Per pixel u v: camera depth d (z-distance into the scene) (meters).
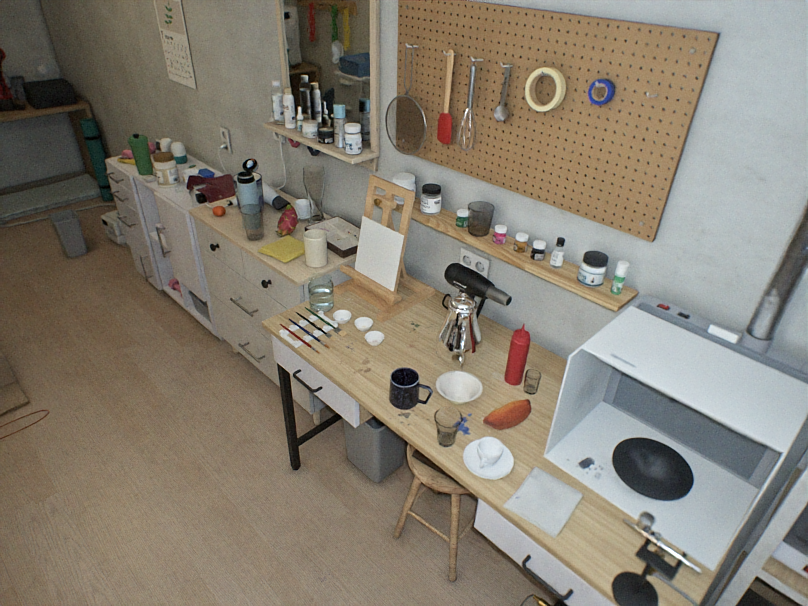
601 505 1.287
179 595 1.825
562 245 1.535
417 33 1.663
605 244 1.505
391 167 2.002
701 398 1.115
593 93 1.329
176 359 2.802
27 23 4.024
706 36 1.137
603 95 1.353
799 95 1.080
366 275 1.949
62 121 4.439
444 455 1.397
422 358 1.708
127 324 3.032
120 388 2.619
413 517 2.089
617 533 1.228
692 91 1.196
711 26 1.139
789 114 1.103
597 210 1.463
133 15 3.020
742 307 1.311
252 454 2.316
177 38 2.755
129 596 1.818
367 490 2.183
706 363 1.206
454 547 1.826
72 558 1.921
